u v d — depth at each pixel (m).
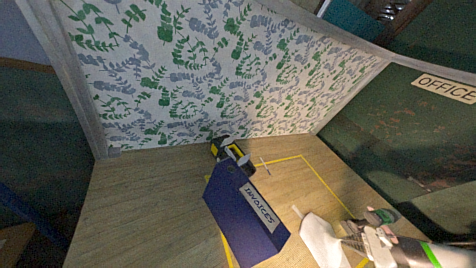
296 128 1.396
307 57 0.828
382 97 1.297
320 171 1.178
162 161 0.791
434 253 0.574
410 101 1.188
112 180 0.664
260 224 0.455
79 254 0.510
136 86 0.580
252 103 0.906
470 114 1.033
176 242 0.585
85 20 0.431
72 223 1.171
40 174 0.921
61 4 0.405
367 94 1.369
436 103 1.111
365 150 1.396
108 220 0.574
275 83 0.867
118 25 0.455
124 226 0.574
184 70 0.606
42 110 0.707
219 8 0.515
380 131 1.314
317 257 0.718
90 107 0.538
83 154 0.920
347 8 1.282
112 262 0.514
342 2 1.229
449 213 1.341
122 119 0.651
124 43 0.484
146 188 0.679
